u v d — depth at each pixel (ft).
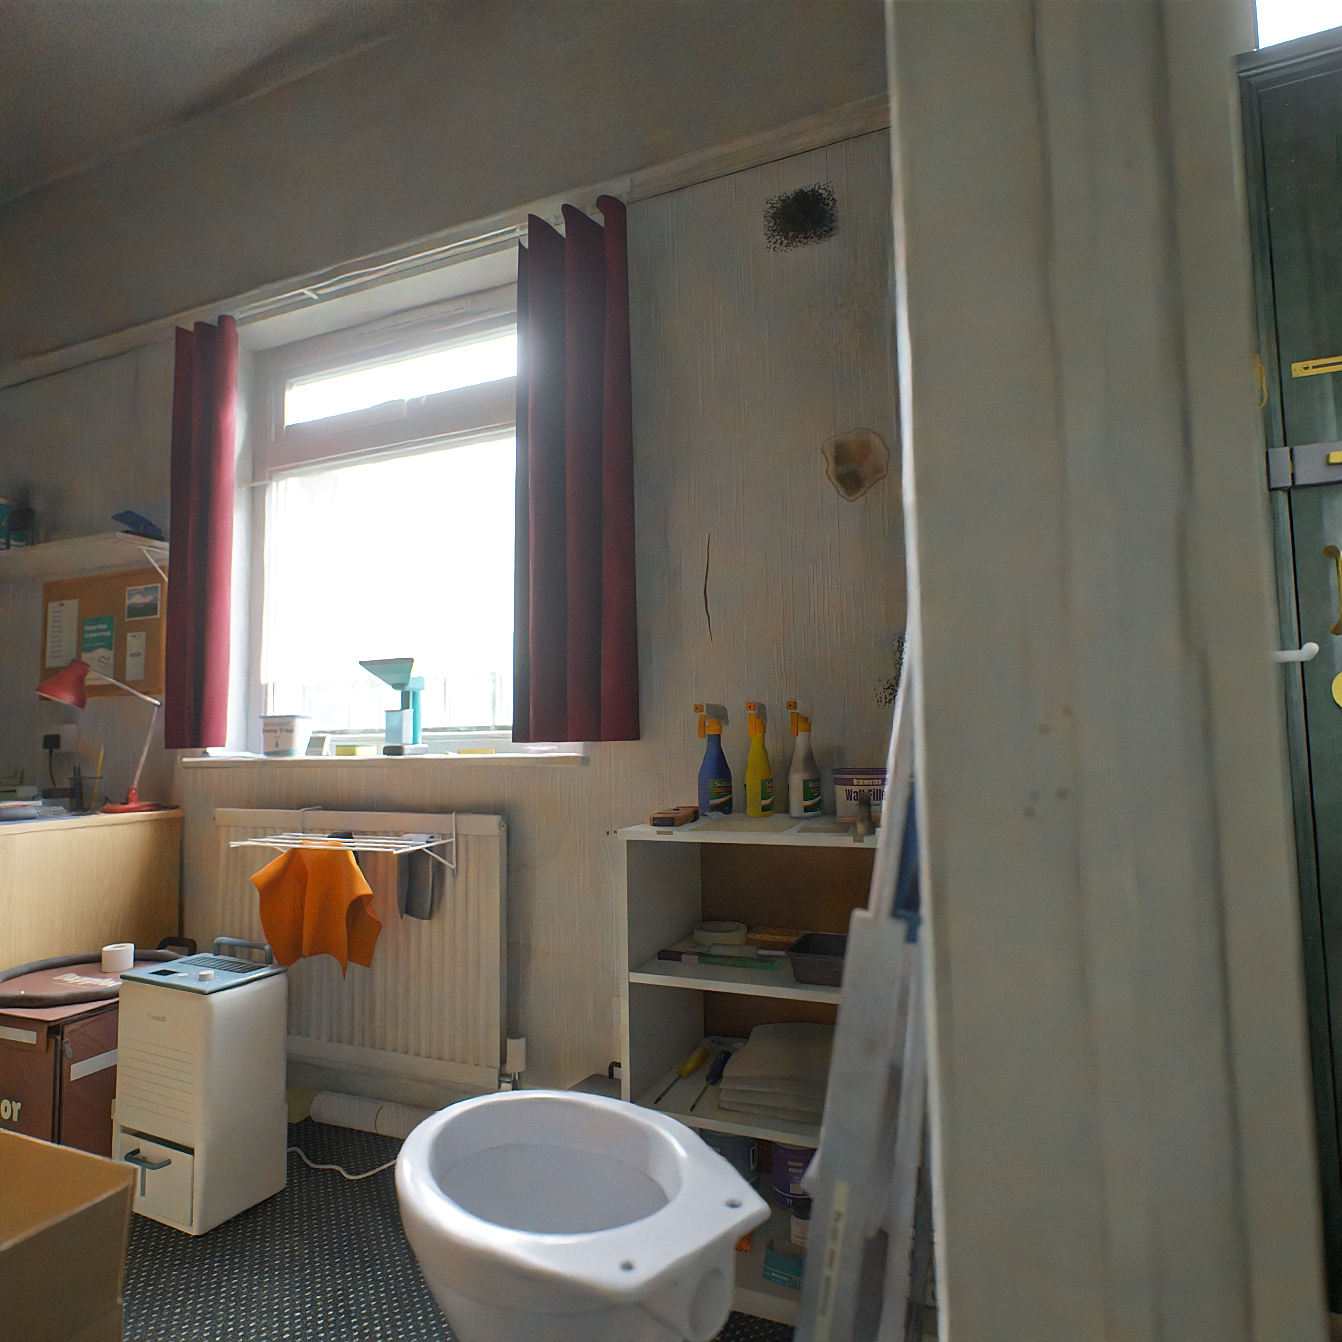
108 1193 2.907
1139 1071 1.889
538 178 6.754
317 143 7.761
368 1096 6.760
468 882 6.237
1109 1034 1.916
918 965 2.718
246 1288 4.636
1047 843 2.028
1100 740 1.962
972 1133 2.052
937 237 2.224
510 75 6.932
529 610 5.961
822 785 5.539
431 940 6.334
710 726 5.532
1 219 9.697
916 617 2.206
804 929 5.440
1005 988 2.043
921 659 2.190
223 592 7.387
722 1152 5.132
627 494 5.905
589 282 6.176
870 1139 2.664
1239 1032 1.844
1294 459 4.559
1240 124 4.791
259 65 7.818
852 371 5.639
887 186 5.626
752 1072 4.505
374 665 6.861
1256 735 1.855
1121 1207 1.886
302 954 6.229
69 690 7.272
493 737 7.109
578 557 5.854
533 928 6.329
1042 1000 2.010
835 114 5.717
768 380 5.870
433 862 6.373
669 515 6.104
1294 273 4.685
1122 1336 1.869
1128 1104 1.893
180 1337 4.259
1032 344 2.114
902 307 2.283
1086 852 1.958
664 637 6.057
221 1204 5.178
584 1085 5.581
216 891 7.273
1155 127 2.065
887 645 5.432
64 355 8.964
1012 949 2.043
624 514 5.854
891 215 5.603
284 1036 5.636
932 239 2.229
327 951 6.120
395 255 6.917
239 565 8.235
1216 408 1.931
